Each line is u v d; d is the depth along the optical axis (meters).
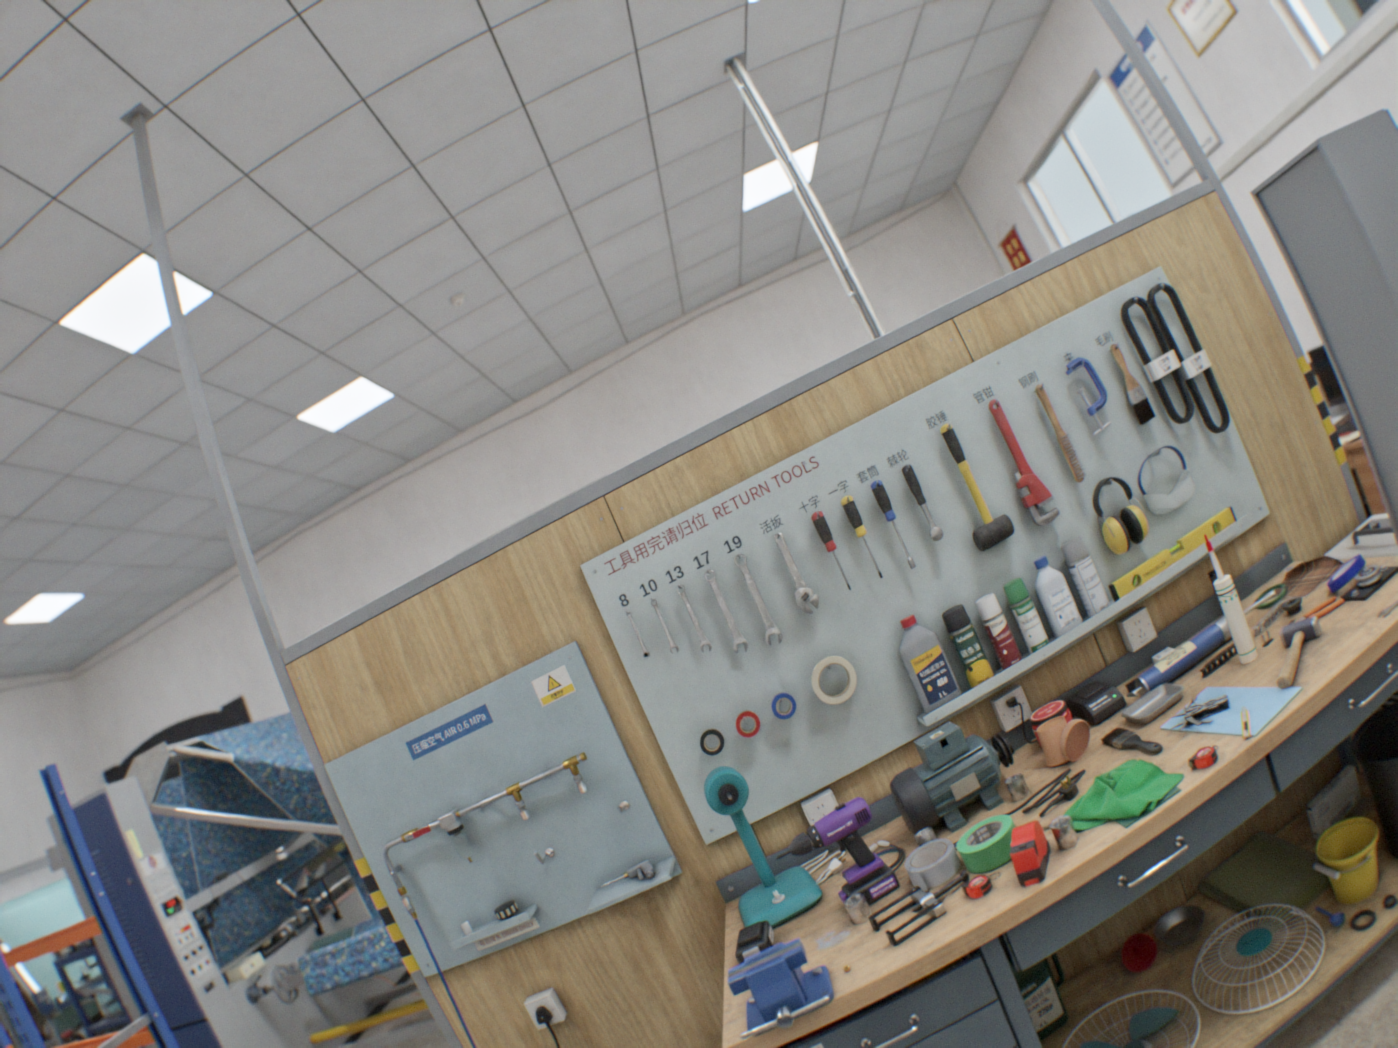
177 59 2.175
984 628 1.995
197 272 3.303
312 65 2.593
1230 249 2.064
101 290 2.957
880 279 7.507
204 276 3.362
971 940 1.265
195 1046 3.221
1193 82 3.760
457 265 4.634
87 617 6.449
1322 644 1.413
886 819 1.972
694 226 5.774
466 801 2.017
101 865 3.315
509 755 2.022
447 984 1.935
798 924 1.643
